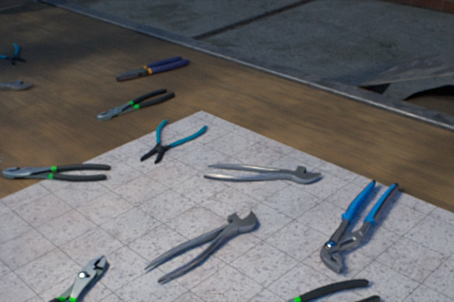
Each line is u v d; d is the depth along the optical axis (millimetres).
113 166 1041
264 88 1313
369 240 827
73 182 1000
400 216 872
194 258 793
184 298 743
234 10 3740
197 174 1004
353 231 846
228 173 1002
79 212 921
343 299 728
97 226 886
